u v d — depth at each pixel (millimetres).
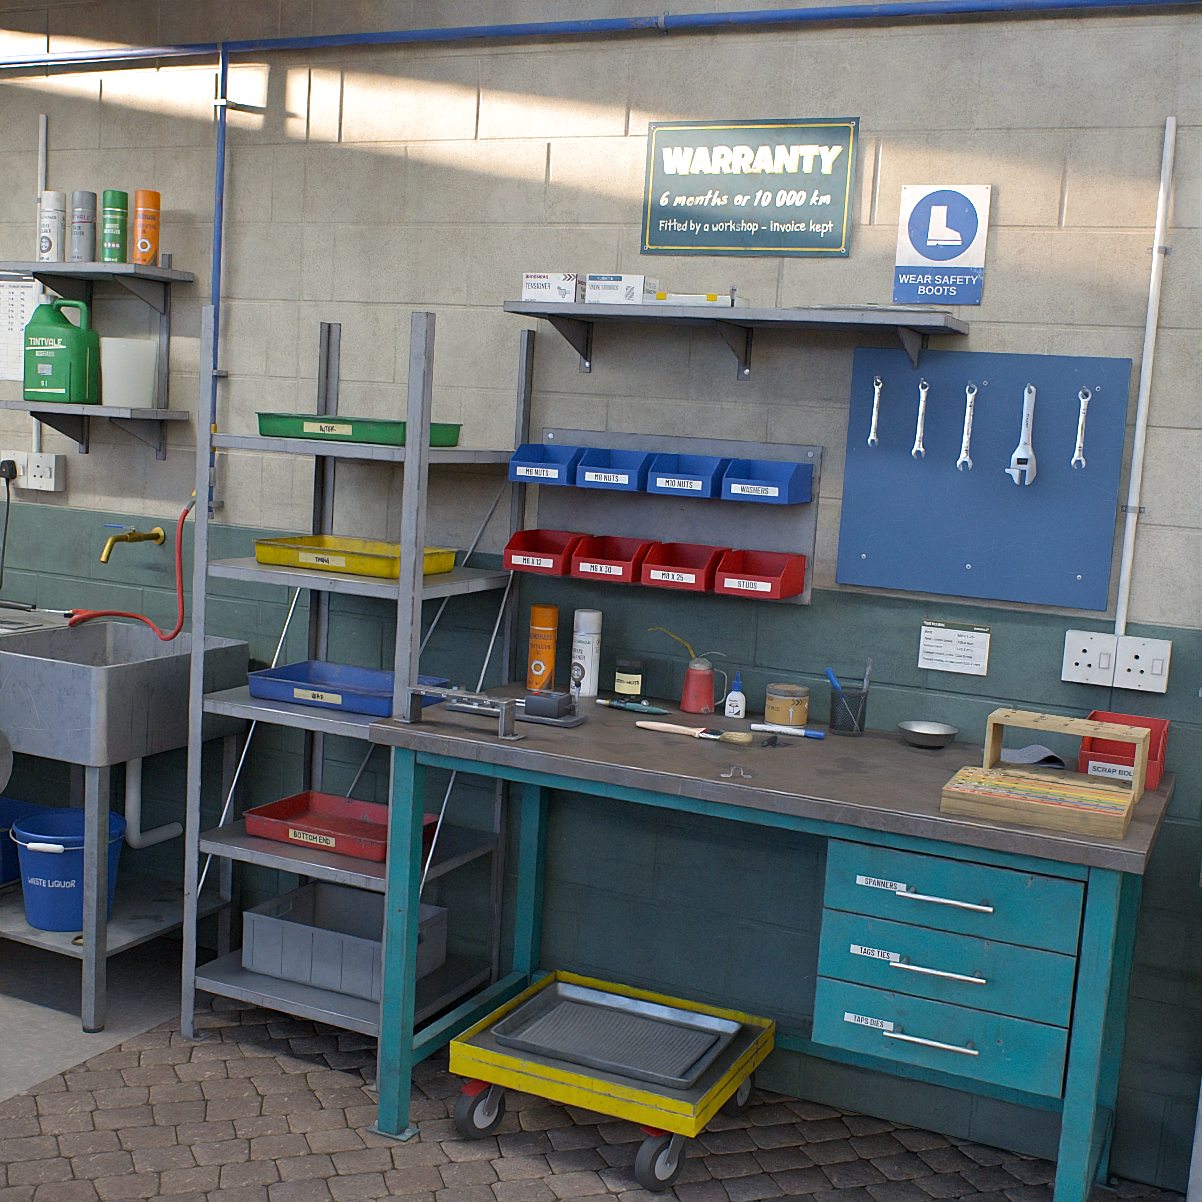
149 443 4071
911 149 3209
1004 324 3161
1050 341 3125
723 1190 3057
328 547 3757
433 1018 3832
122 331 4150
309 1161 3066
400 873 3122
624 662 3453
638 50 3450
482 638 3752
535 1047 3172
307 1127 3211
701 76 3390
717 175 3390
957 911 2637
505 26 3531
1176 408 3031
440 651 3806
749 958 3524
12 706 3609
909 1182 3136
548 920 3742
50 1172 2952
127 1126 3163
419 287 3742
